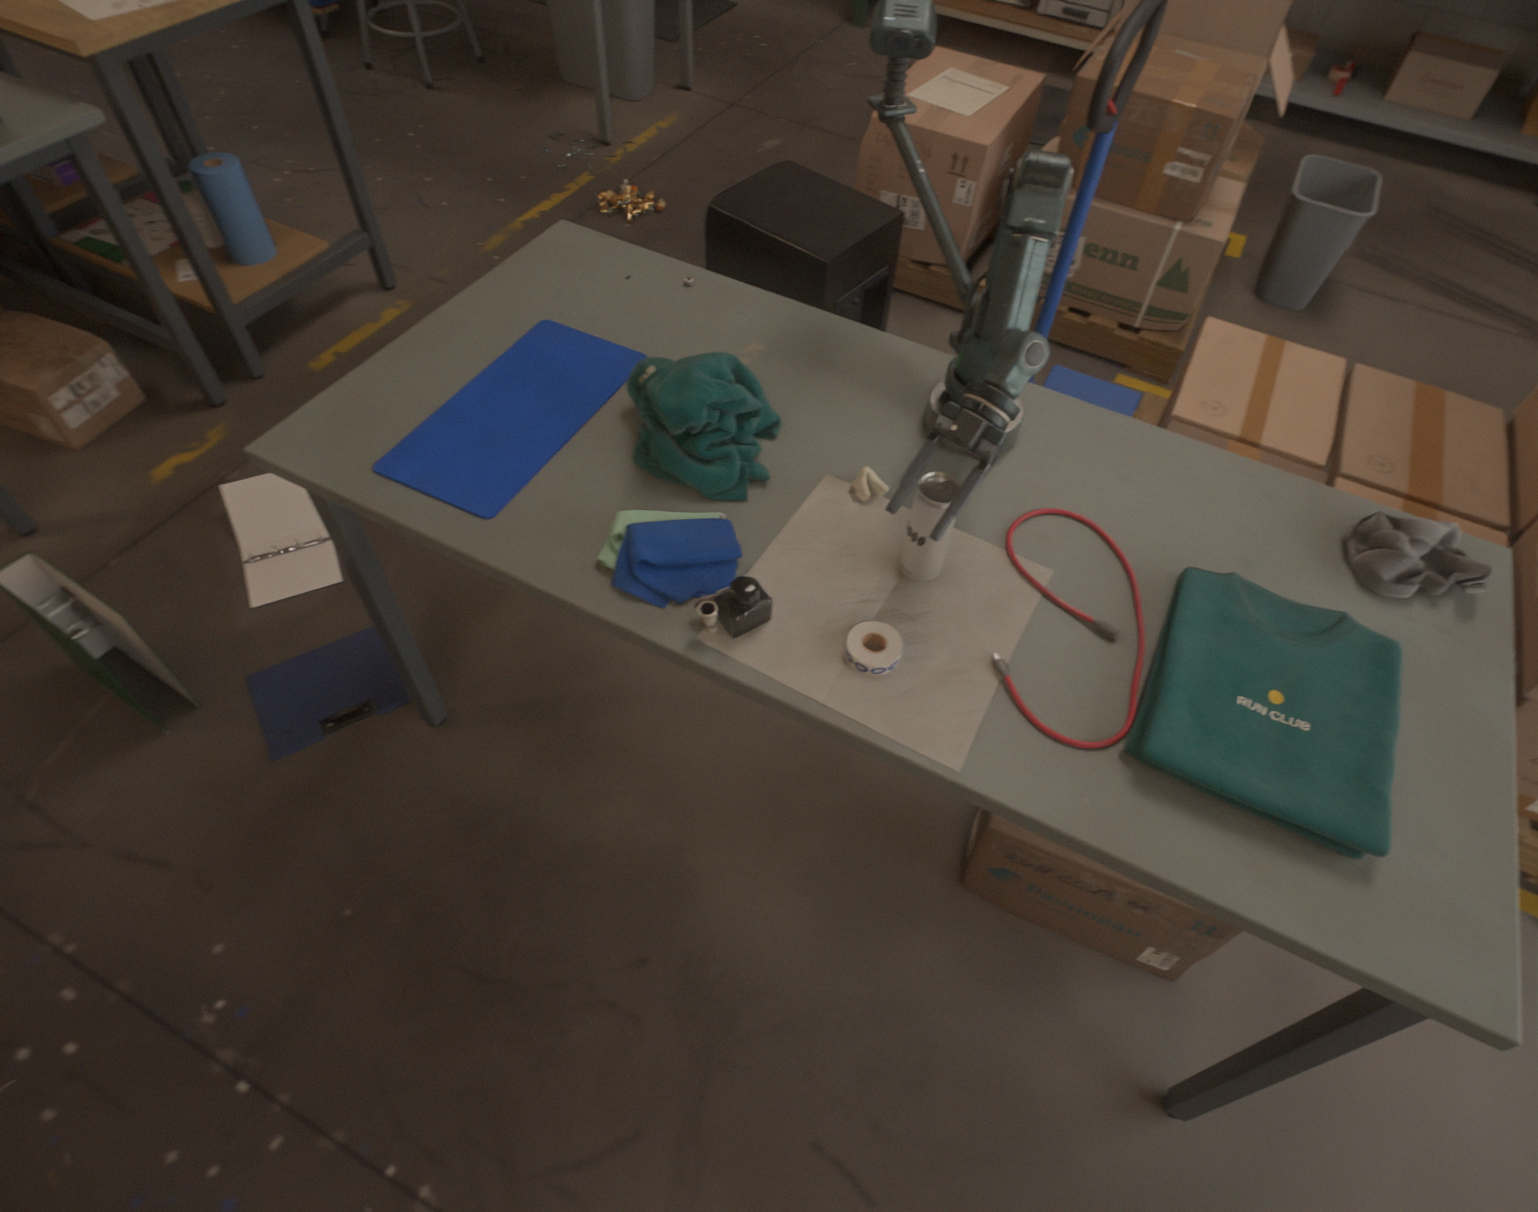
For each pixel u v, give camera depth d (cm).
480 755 188.8
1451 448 206.7
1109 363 290.4
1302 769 103.2
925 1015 162.3
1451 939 95.4
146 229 263.0
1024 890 164.9
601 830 180.2
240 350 249.8
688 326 154.8
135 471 232.8
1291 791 101.0
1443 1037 165.7
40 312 270.7
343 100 369.1
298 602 210.3
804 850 180.4
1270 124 414.4
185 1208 137.6
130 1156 141.3
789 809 185.8
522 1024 157.0
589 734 193.7
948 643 115.6
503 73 395.0
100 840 172.2
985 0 434.8
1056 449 140.9
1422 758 109.4
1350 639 116.2
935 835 184.3
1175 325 277.3
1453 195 381.2
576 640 208.8
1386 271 338.2
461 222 317.5
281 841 174.5
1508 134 382.9
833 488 132.1
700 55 421.0
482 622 210.3
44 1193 137.6
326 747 187.6
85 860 169.7
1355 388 218.7
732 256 254.8
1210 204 266.8
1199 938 152.7
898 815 186.5
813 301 245.4
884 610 118.3
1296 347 228.0
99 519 222.0
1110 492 135.6
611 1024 157.9
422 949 163.7
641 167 350.8
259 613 207.7
